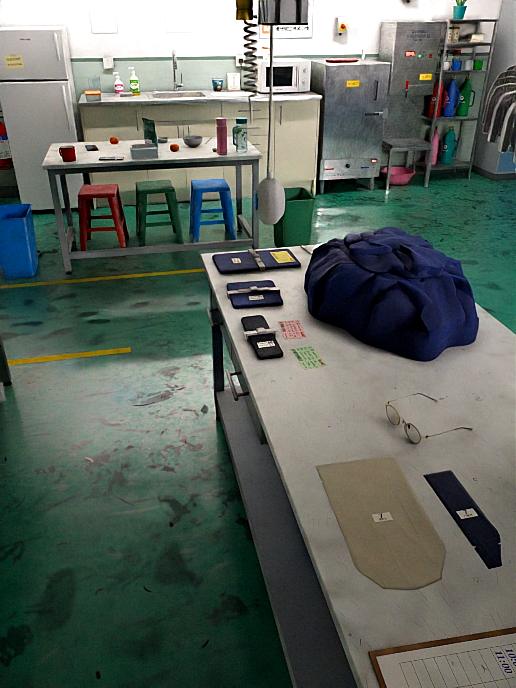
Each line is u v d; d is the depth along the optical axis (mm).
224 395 2430
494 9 5714
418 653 829
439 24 5324
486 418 1314
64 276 3920
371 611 891
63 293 3684
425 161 6181
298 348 1585
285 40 5438
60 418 2554
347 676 1404
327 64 5100
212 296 2202
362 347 1591
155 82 5371
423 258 1612
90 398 2686
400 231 1844
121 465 2290
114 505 2105
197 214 4295
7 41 4435
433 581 937
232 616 1719
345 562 970
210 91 5419
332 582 936
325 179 5612
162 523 2031
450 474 1153
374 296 1580
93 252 3907
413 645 840
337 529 1032
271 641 1651
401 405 1357
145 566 1873
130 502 2117
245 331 1670
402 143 5721
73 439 2429
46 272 3980
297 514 1067
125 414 2579
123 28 5104
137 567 1870
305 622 1528
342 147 5462
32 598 1771
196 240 4375
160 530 2003
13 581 1824
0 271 3995
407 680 796
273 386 1425
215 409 2521
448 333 1545
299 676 1404
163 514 2067
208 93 5288
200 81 5450
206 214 5118
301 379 1453
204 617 1716
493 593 919
